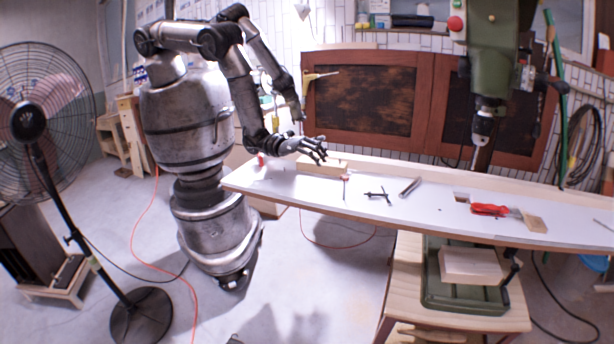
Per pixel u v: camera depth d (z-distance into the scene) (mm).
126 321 722
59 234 1231
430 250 672
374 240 1354
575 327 468
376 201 583
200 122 718
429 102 903
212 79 730
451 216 498
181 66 643
